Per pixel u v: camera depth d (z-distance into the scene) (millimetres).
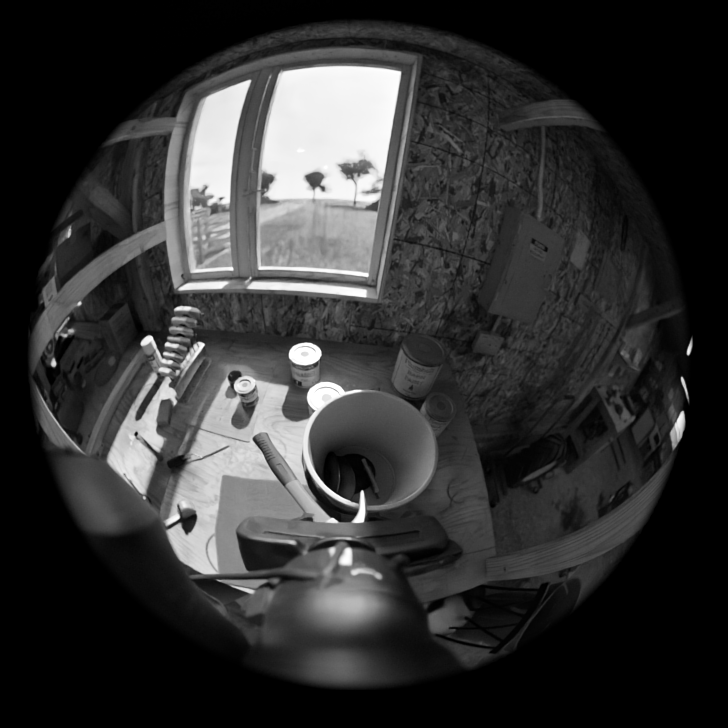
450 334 1010
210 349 884
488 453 1696
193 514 365
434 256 772
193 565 234
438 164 526
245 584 255
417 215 670
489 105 264
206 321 967
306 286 904
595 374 1150
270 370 846
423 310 932
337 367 914
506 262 651
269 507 464
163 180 424
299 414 720
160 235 579
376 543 136
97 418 390
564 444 1017
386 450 613
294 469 570
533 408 1475
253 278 935
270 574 67
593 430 1275
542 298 718
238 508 435
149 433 497
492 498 1341
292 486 282
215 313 938
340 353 982
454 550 118
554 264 604
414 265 802
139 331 889
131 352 750
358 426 590
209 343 913
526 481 1258
